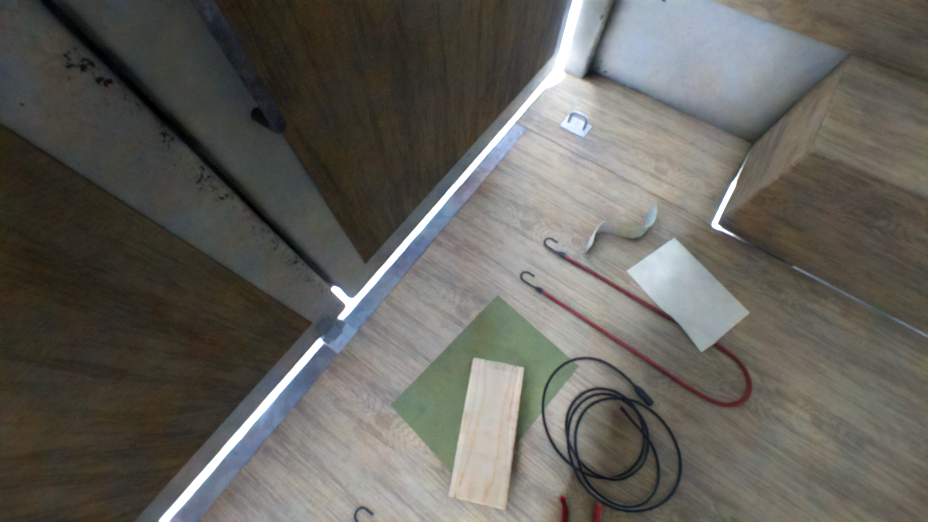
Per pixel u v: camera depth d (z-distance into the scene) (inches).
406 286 29.32
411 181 25.43
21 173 8.75
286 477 23.81
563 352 27.30
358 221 22.50
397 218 26.73
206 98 11.42
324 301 24.61
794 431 25.24
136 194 11.23
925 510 23.42
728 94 33.71
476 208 32.40
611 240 31.22
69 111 8.95
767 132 33.64
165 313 14.35
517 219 31.98
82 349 12.34
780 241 29.26
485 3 21.17
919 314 27.08
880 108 24.39
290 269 19.64
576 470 23.83
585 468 24.03
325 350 27.18
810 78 29.32
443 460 24.29
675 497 23.57
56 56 8.27
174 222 12.74
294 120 14.48
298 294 21.57
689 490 23.74
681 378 26.62
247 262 16.71
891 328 28.31
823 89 27.13
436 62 20.30
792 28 27.50
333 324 25.75
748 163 33.31
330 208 19.52
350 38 14.59
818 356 27.37
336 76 15.04
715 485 23.87
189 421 19.29
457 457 21.30
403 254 30.48
